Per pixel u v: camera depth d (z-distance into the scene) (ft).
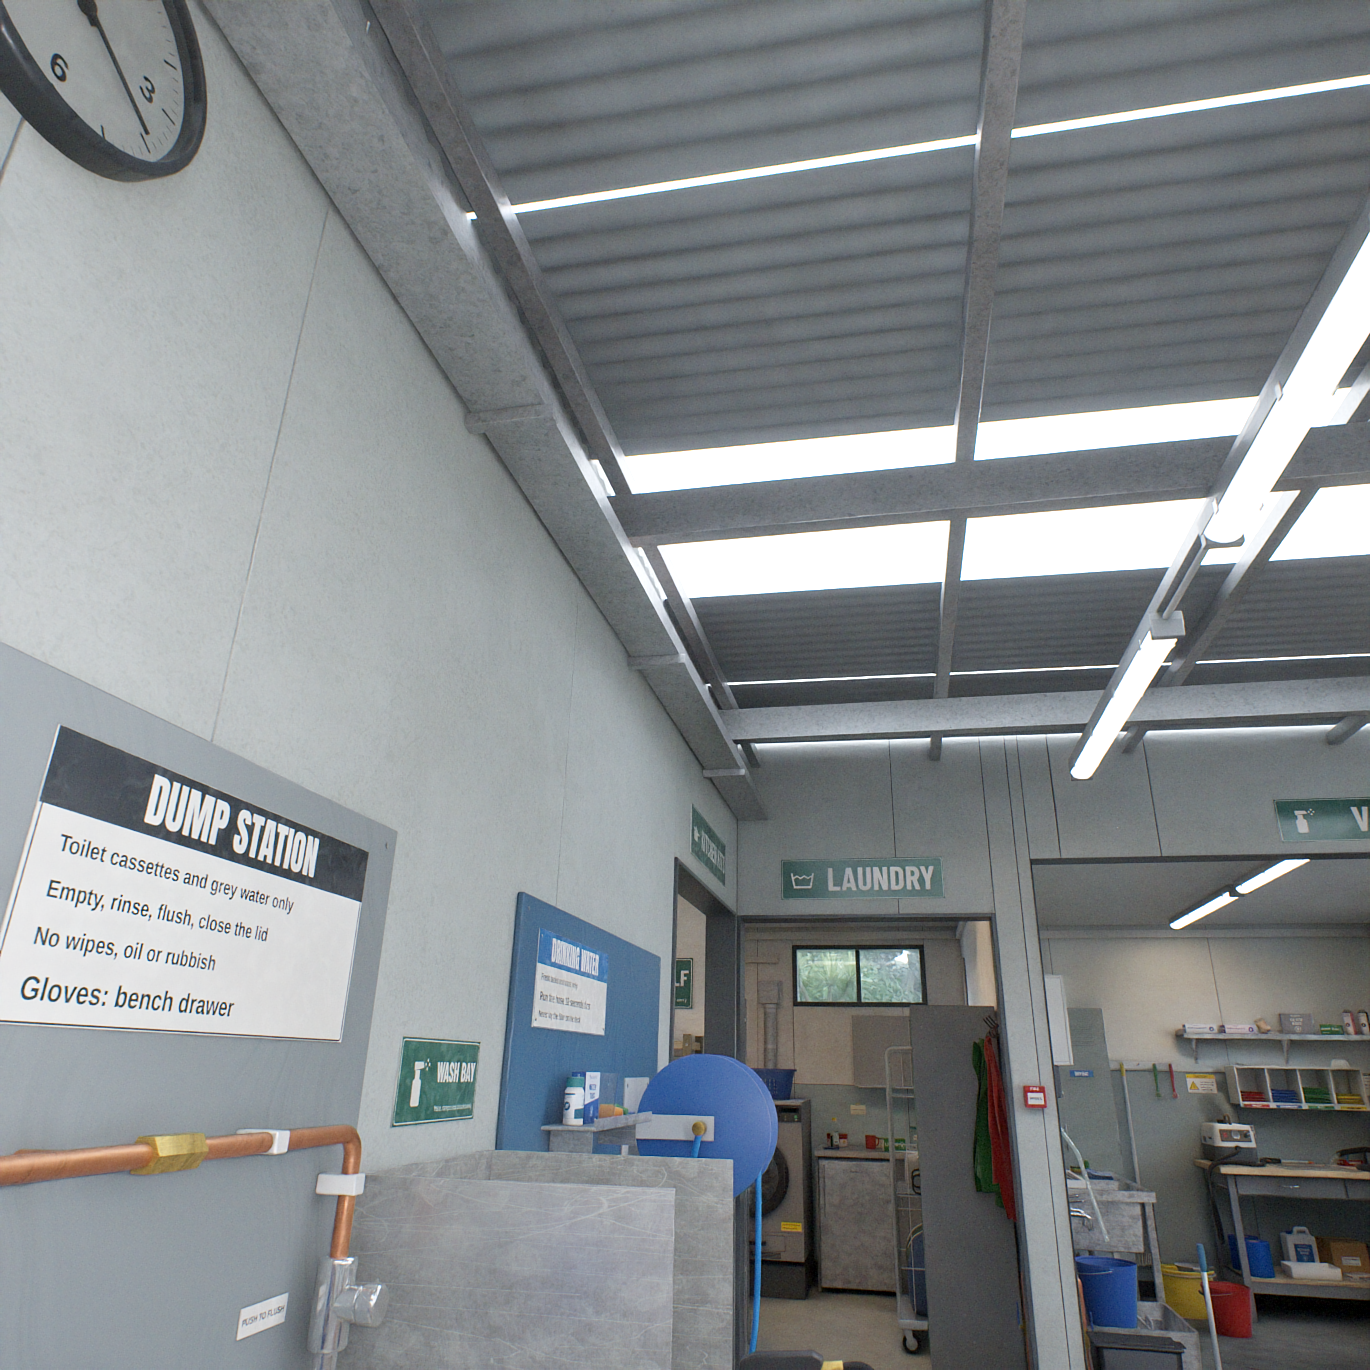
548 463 6.578
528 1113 6.317
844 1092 25.266
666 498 8.438
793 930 27.065
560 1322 4.000
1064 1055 15.267
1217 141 5.621
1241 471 6.691
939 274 6.642
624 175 5.967
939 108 5.523
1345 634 11.706
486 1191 4.249
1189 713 12.309
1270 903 21.897
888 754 15.868
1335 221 6.101
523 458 6.530
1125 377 7.564
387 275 5.035
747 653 12.753
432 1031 5.197
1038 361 7.450
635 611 8.686
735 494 8.309
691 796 12.384
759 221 6.280
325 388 4.518
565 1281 4.053
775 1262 21.910
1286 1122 23.073
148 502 3.372
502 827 6.290
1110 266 6.520
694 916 15.526
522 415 5.980
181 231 3.614
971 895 14.784
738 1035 14.679
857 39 5.169
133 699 3.254
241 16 3.799
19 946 2.714
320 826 4.191
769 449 8.615
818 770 16.008
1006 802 15.195
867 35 5.147
